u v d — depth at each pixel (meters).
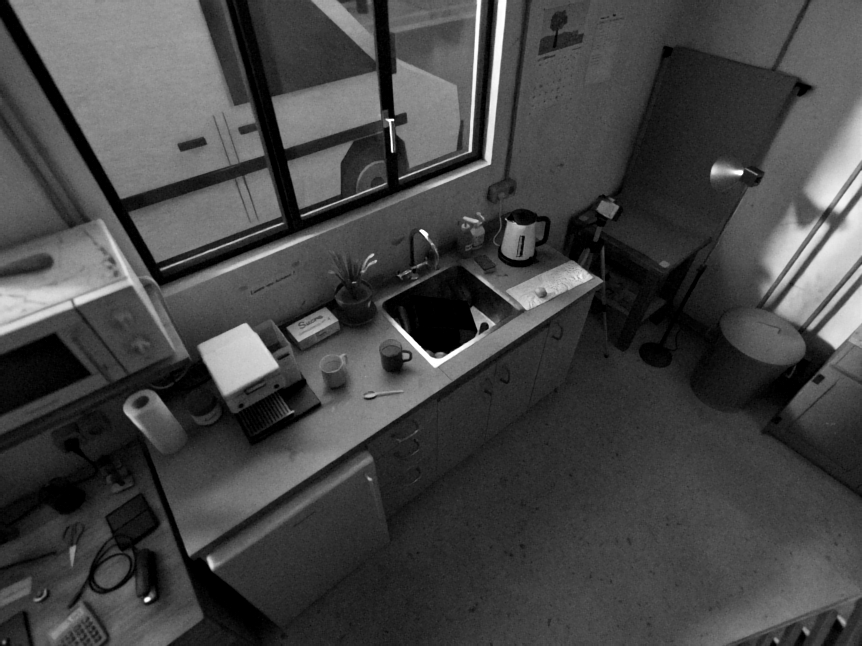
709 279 2.811
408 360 1.668
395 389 1.613
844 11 1.843
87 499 1.493
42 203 1.098
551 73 1.962
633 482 2.307
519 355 1.952
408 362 1.698
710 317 2.921
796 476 2.336
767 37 2.071
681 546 2.097
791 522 2.172
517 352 1.919
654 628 1.876
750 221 2.476
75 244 1.088
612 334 3.007
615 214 2.177
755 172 1.965
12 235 1.096
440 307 2.028
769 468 2.365
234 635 1.514
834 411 2.137
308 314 1.819
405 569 2.021
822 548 2.097
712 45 2.253
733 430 2.518
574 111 2.218
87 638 1.219
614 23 2.036
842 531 2.150
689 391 2.697
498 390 2.028
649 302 2.626
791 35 1.991
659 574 2.016
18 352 0.936
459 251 2.109
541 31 1.789
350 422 1.520
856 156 2.012
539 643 1.837
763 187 2.353
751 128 2.225
